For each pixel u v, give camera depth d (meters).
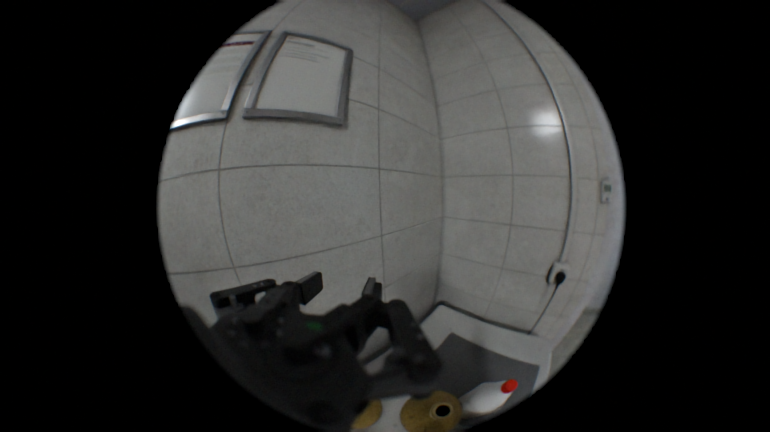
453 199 0.619
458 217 0.608
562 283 0.203
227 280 0.130
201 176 0.093
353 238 0.349
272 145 0.198
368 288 0.097
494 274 0.475
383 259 0.424
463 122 0.519
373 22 0.269
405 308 0.068
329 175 0.294
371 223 0.385
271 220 0.213
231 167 0.144
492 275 0.482
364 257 0.375
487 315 0.474
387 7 0.277
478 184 0.520
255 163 0.180
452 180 0.612
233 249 0.151
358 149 0.338
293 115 0.207
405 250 0.494
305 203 0.262
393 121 0.411
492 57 0.294
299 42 0.146
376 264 0.406
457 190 0.599
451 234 0.642
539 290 0.300
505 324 0.388
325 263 0.297
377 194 0.392
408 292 0.535
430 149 0.566
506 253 0.439
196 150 0.072
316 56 0.197
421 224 0.549
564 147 0.212
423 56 0.527
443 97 0.559
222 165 0.128
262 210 0.199
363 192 0.361
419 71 0.500
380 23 0.293
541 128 0.269
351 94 0.299
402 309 0.067
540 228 0.329
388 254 0.437
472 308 0.544
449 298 0.655
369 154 0.363
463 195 0.579
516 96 0.303
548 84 0.164
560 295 0.211
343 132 0.304
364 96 0.327
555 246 0.273
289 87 0.185
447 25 0.345
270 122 0.184
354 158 0.334
